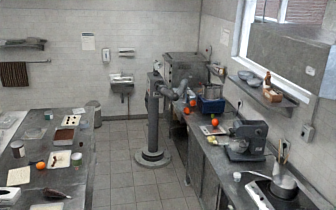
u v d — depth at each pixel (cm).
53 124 317.9
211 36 438.3
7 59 451.1
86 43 465.5
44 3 430.5
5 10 423.3
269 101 245.1
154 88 360.1
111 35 468.5
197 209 326.6
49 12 436.2
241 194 221.2
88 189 322.5
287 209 197.5
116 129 498.5
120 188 355.4
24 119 326.7
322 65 125.0
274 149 274.6
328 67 123.4
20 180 226.1
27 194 212.8
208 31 450.7
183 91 350.3
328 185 208.8
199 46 500.6
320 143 215.0
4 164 246.2
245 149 263.8
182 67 436.7
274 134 277.0
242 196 219.1
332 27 162.8
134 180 370.9
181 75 441.7
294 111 244.4
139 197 341.7
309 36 139.9
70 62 472.6
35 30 442.4
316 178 221.1
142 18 467.7
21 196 210.7
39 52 456.5
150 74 372.4
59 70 474.2
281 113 247.1
